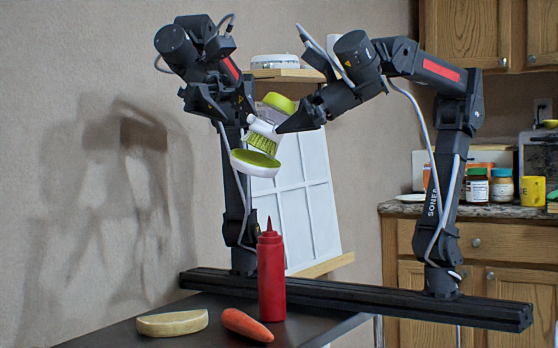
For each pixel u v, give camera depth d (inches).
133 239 69.36
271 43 89.04
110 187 66.80
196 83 56.79
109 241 66.77
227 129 68.51
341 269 104.94
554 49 112.77
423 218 60.67
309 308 65.69
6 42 57.45
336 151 103.35
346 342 106.41
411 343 114.34
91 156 64.85
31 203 59.52
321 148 97.06
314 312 64.35
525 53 115.27
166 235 73.28
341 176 104.69
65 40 62.32
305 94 95.98
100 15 65.63
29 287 59.46
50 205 61.13
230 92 59.71
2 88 57.16
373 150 113.53
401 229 113.45
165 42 57.81
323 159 97.08
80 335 64.03
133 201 69.31
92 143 64.94
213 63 58.70
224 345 56.15
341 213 104.79
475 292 109.60
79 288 63.86
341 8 104.17
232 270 71.46
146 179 70.77
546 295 104.33
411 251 112.96
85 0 64.16
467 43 118.93
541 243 103.71
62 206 62.19
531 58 112.98
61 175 62.06
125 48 68.26
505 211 105.24
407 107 124.61
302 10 95.12
